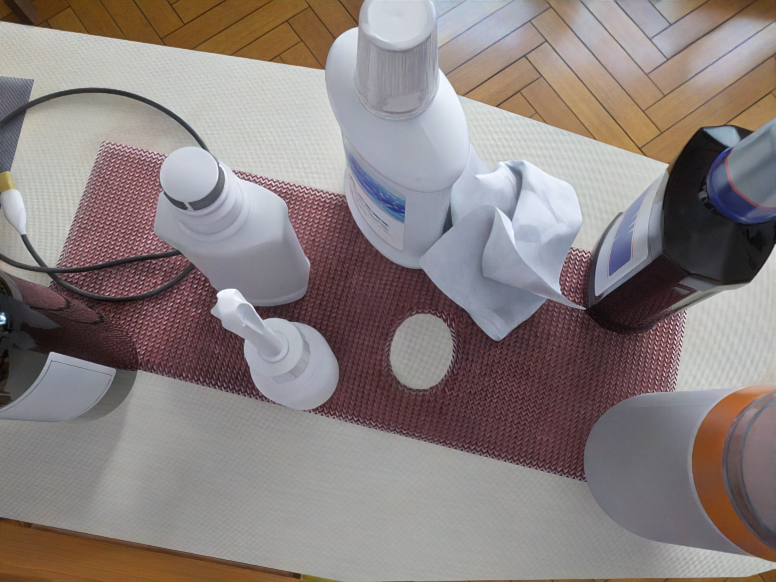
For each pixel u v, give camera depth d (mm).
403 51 257
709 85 1428
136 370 435
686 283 322
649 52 1447
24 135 489
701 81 1430
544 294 418
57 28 1476
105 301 456
